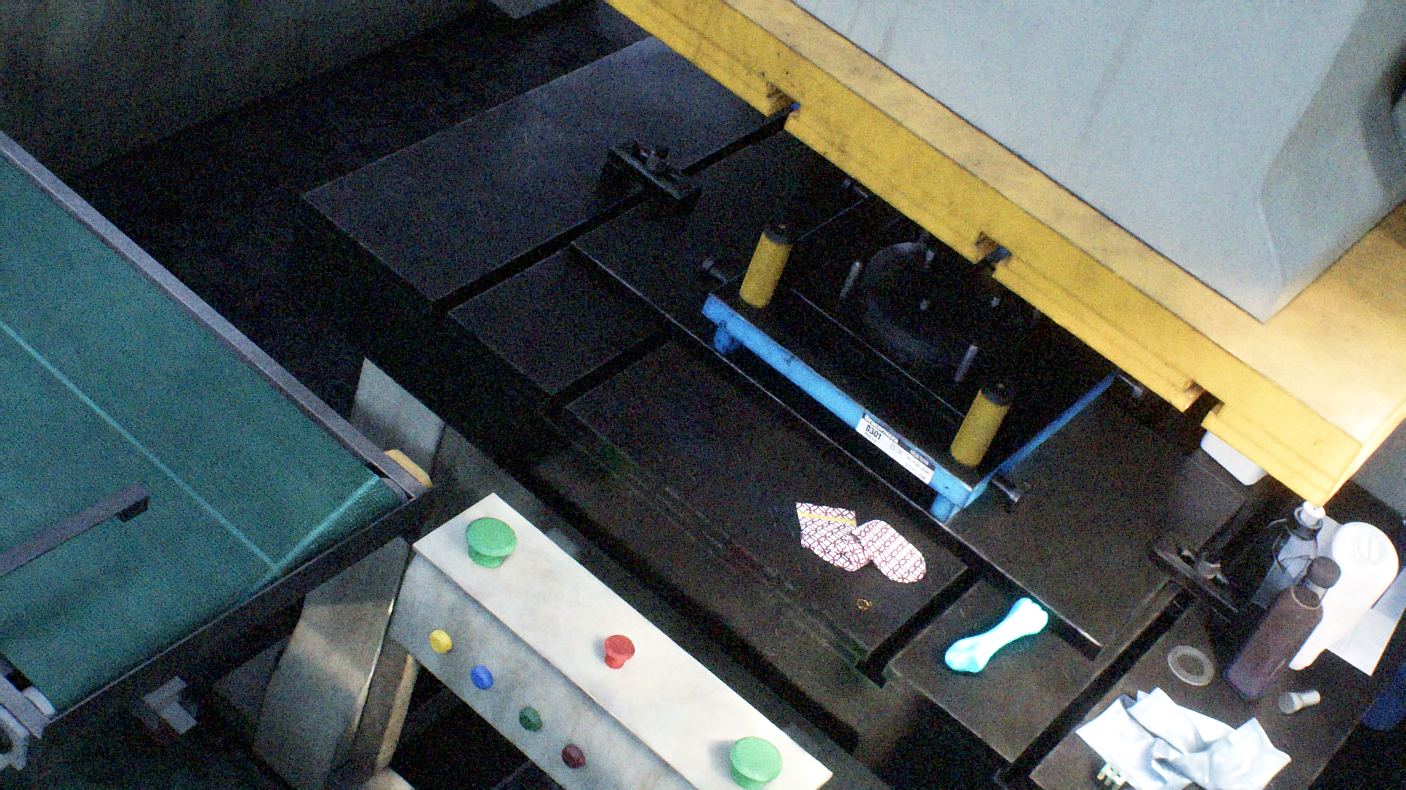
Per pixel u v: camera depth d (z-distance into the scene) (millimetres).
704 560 2560
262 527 2647
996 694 2457
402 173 2838
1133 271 2127
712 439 2633
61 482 2608
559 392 2622
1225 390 2094
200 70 4374
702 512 2536
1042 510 2665
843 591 2507
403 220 2769
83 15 3990
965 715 2419
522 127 2987
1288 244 2102
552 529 2784
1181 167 2105
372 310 2751
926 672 2451
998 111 2208
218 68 4418
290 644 3255
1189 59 2052
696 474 2580
